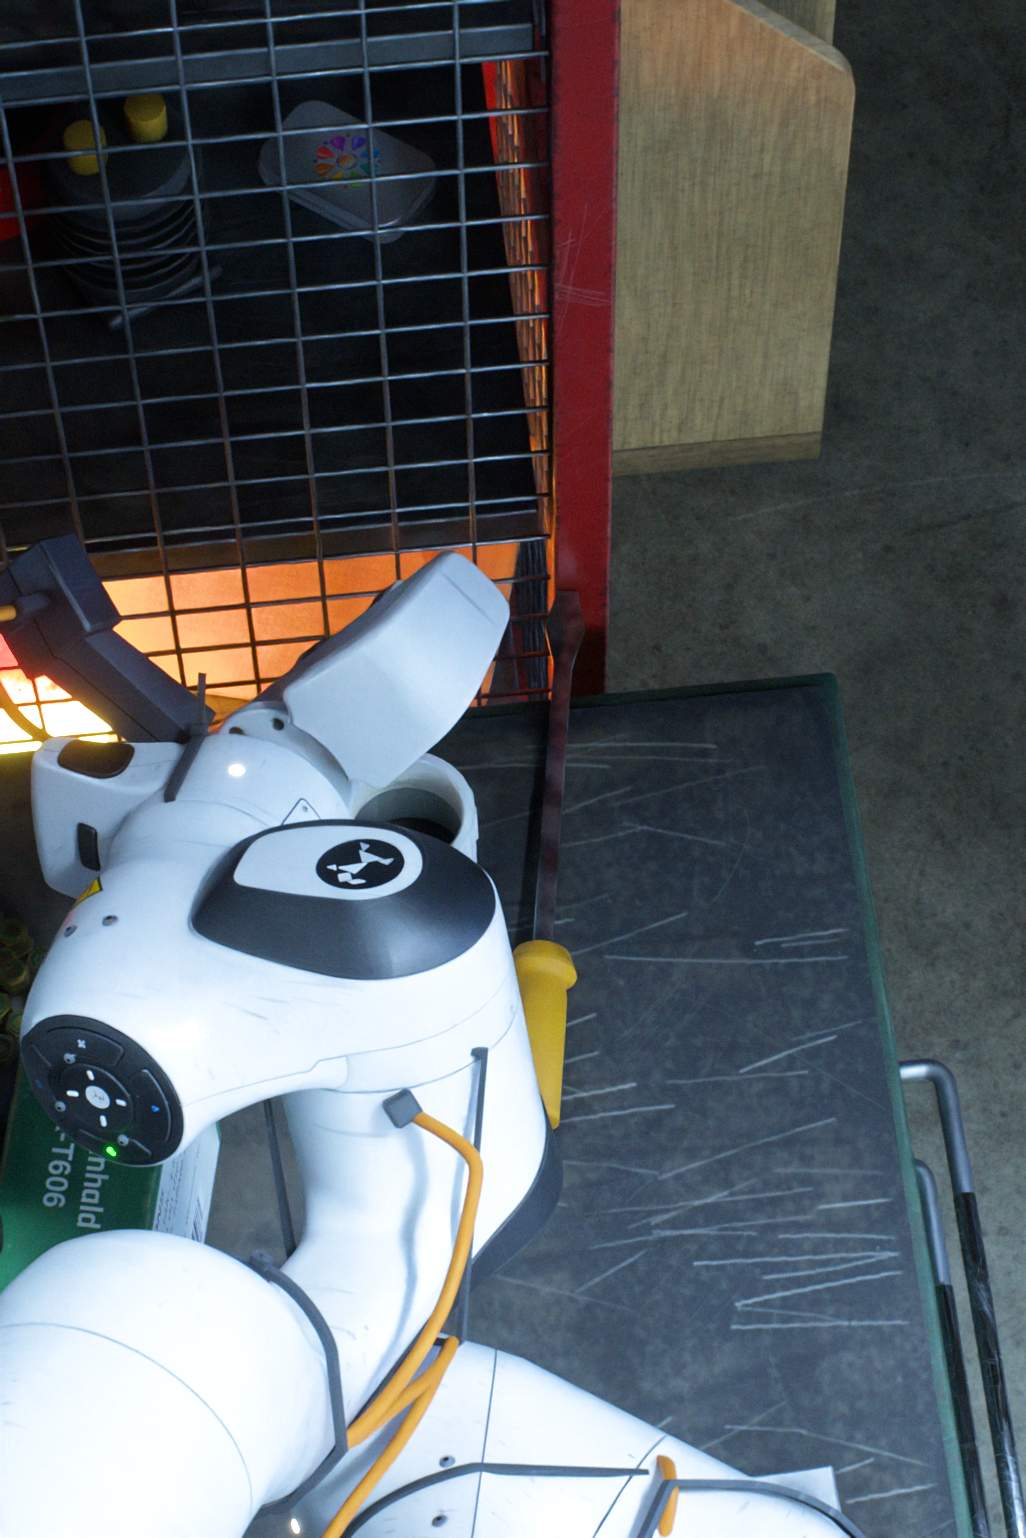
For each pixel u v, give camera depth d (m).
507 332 2.152
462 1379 1.500
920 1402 1.909
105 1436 1.244
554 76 1.731
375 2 1.752
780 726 2.083
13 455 2.116
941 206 3.397
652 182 2.921
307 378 2.138
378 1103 1.473
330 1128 1.488
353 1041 1.457
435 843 1.487
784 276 3.044
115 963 1.467
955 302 3.350
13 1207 1.753
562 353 1.918
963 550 3.235
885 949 3.068
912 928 3.076
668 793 2.065
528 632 2.890
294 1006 1.453
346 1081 1.470
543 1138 1.532
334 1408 1.370
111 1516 1.230
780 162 2.916
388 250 2.177
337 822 1.494
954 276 3.362
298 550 2.106
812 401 3.200
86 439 2.121
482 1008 1.471
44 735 1.601
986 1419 2.889
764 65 2.813
